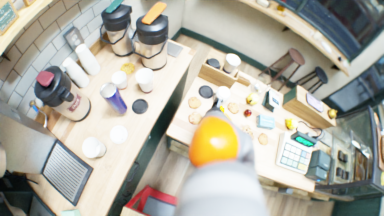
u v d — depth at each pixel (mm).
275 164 719
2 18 121
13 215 147
